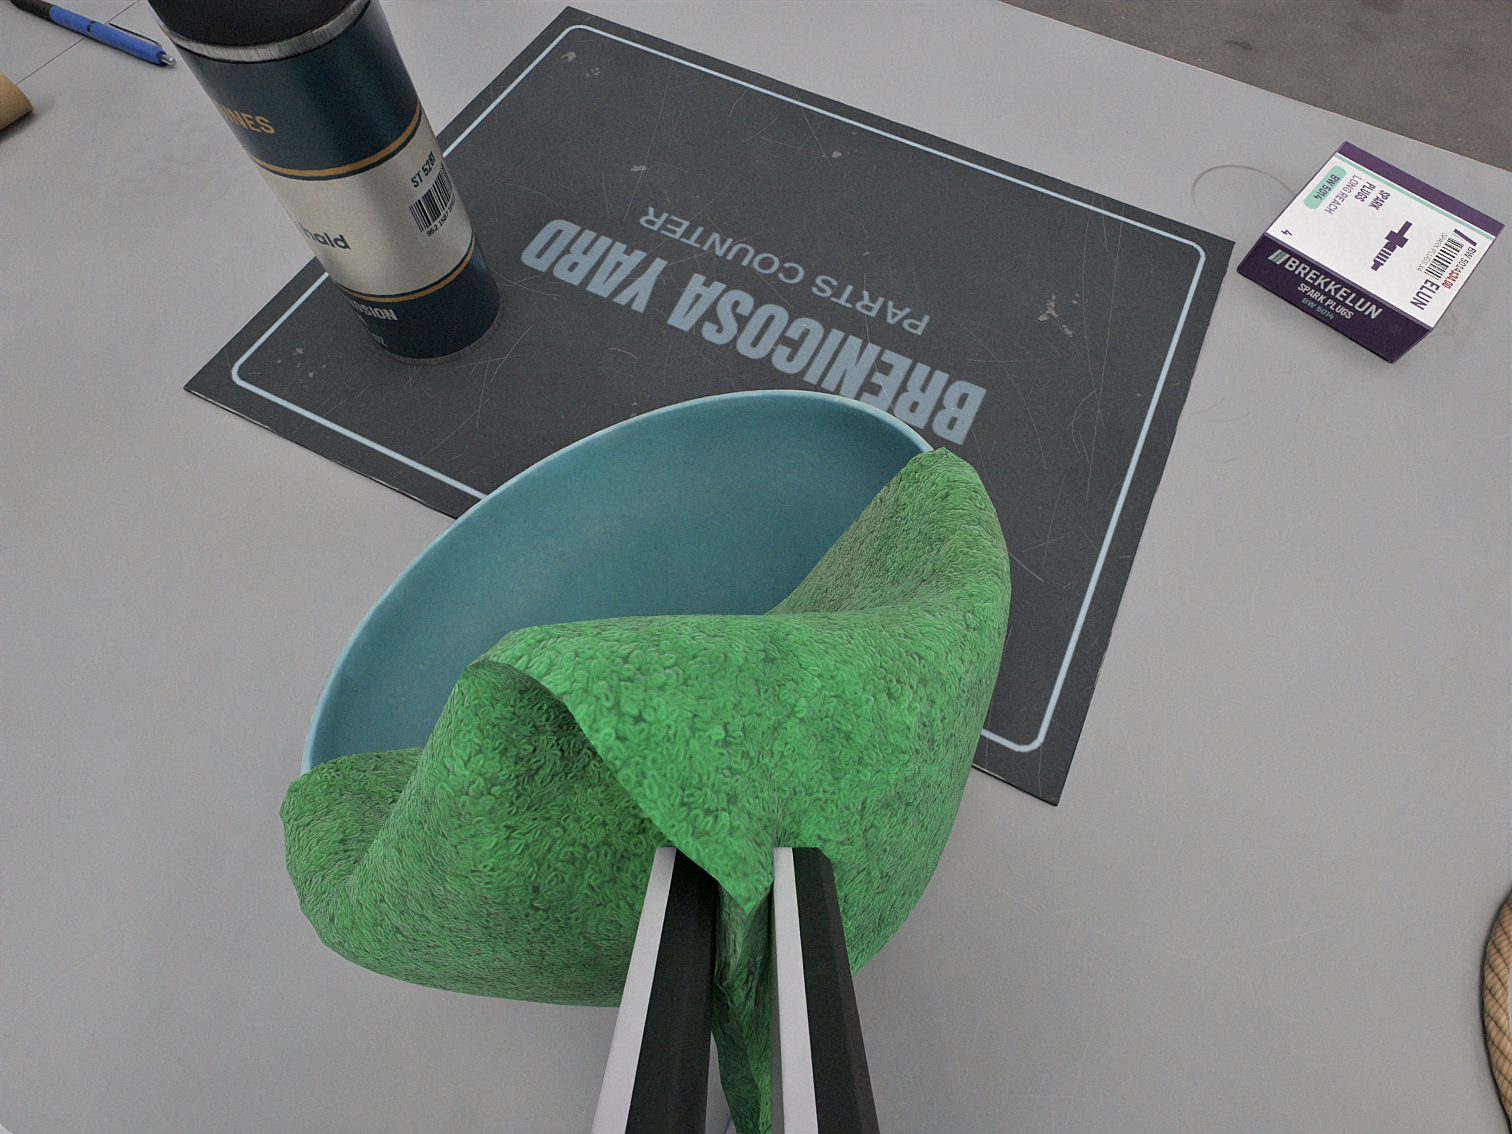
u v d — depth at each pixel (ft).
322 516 1.142
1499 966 0.931
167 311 1.286
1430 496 1.232
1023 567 1.142
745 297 1.334
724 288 1.340
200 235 1.356
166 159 1.428
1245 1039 0.910
